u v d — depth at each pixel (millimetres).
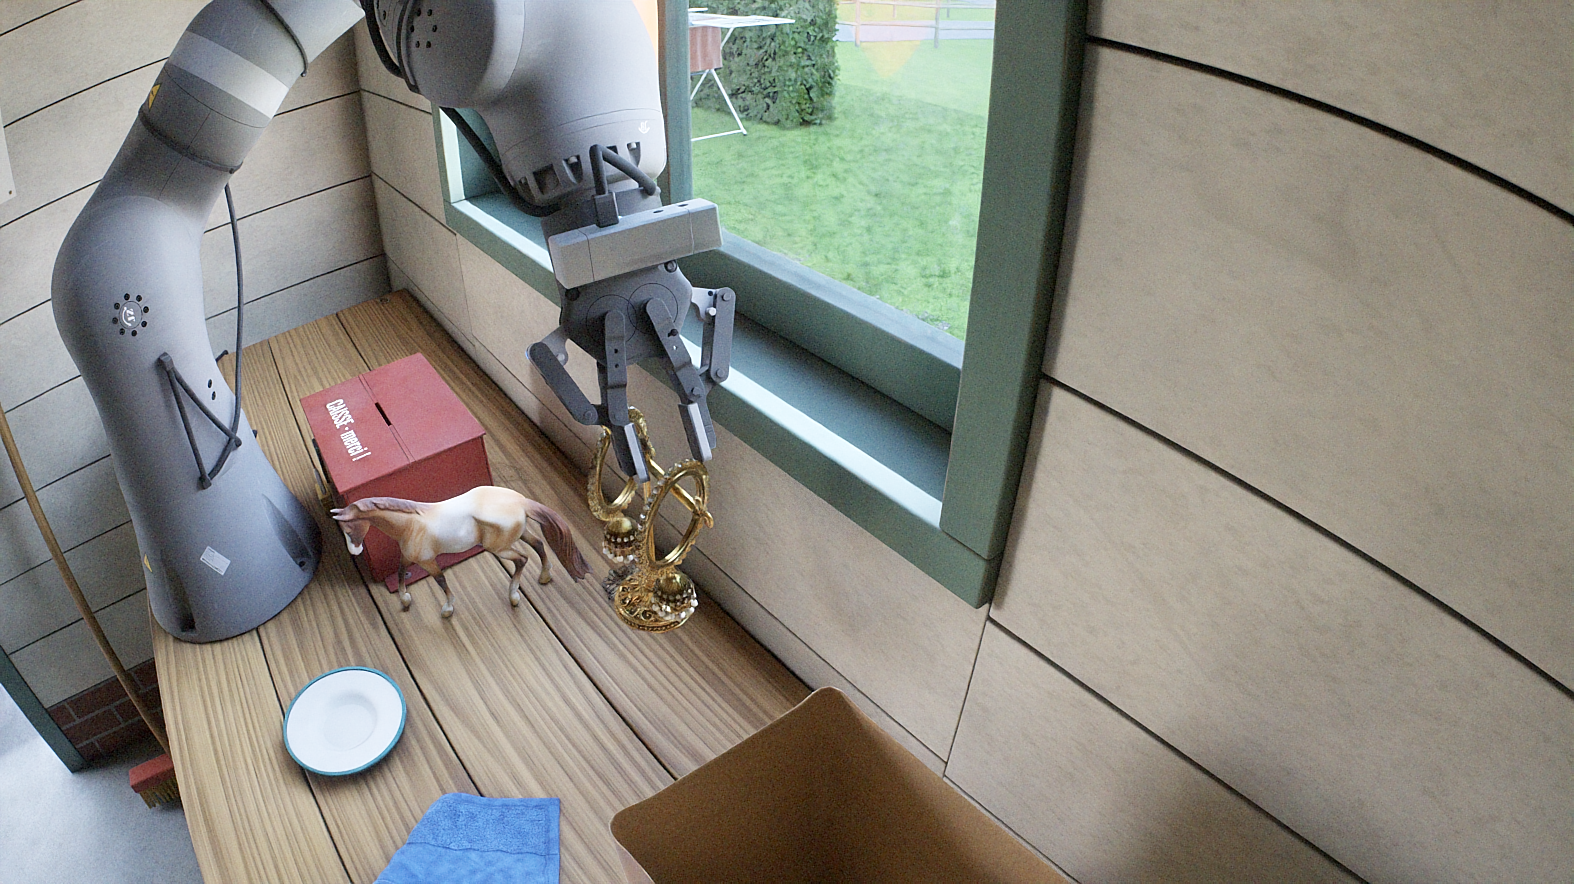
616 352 491
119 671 1257
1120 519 386
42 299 1032
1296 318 276
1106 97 307
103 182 554
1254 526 323
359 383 888
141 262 531
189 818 527
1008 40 319
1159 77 283
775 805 412
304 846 531
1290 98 245
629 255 426
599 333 490
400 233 1344
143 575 1389
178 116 537
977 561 462
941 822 352
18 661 1189
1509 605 223
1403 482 256
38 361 1067
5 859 1075
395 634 738
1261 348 294
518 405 1085
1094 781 460
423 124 1042
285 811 556
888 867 413
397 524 689
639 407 774
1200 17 257
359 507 661
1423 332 231
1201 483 340
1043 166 334
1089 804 470
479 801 586
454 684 692
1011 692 496
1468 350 217
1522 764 222
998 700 509
